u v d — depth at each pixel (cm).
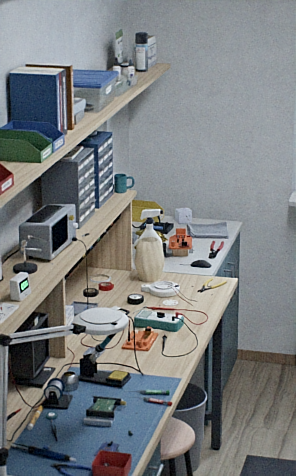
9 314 369.7
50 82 410.4
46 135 413.0
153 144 580.2
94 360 406.8
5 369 335.7
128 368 415.1
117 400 385.0
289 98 556.6
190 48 560.4
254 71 556.5
